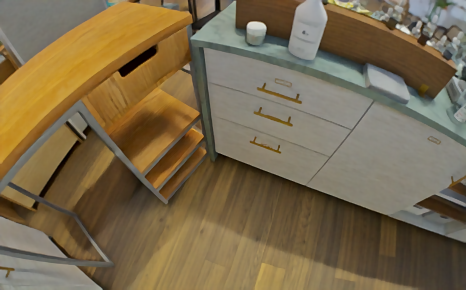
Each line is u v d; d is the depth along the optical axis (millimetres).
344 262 1029
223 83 804
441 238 1004
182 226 1183
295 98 709
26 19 723
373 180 868
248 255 1089
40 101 417
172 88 1831
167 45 617
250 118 915
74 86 436
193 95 1772
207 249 1110
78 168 1390
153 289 975
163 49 613
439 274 864
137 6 712
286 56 578
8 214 961
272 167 1195
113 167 1398
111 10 723
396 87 489
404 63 485
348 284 954
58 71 485
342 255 1054
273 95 745
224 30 667
